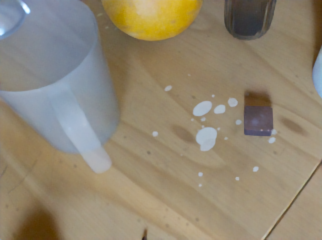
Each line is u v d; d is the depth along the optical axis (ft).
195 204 1.268
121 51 1.666
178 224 1.239
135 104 1.509
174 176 1.329
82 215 1.291
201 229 1.222
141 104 1.506
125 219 1.267
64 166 1.398
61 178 1.373
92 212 1.293
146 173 1.347
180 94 1.510
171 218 1.252
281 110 1.421
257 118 1.357
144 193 1.308
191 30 1.686
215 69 1.556
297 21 1.644
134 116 1.479
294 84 1.475
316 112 1.400
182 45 1.645
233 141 1.375
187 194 1.289
